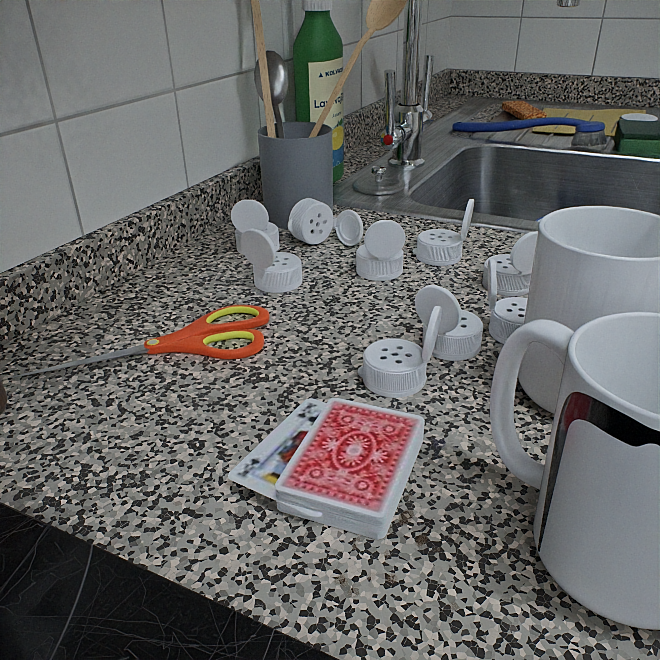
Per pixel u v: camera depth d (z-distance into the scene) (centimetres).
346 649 27.9
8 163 48.7
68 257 54.3
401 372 42.7
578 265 35.6
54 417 42.4
